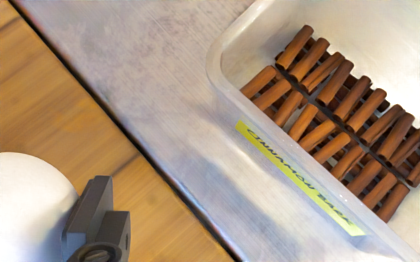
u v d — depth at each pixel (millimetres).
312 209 285
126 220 140
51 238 134
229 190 283
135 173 280
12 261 129
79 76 295
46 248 133
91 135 283
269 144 242
